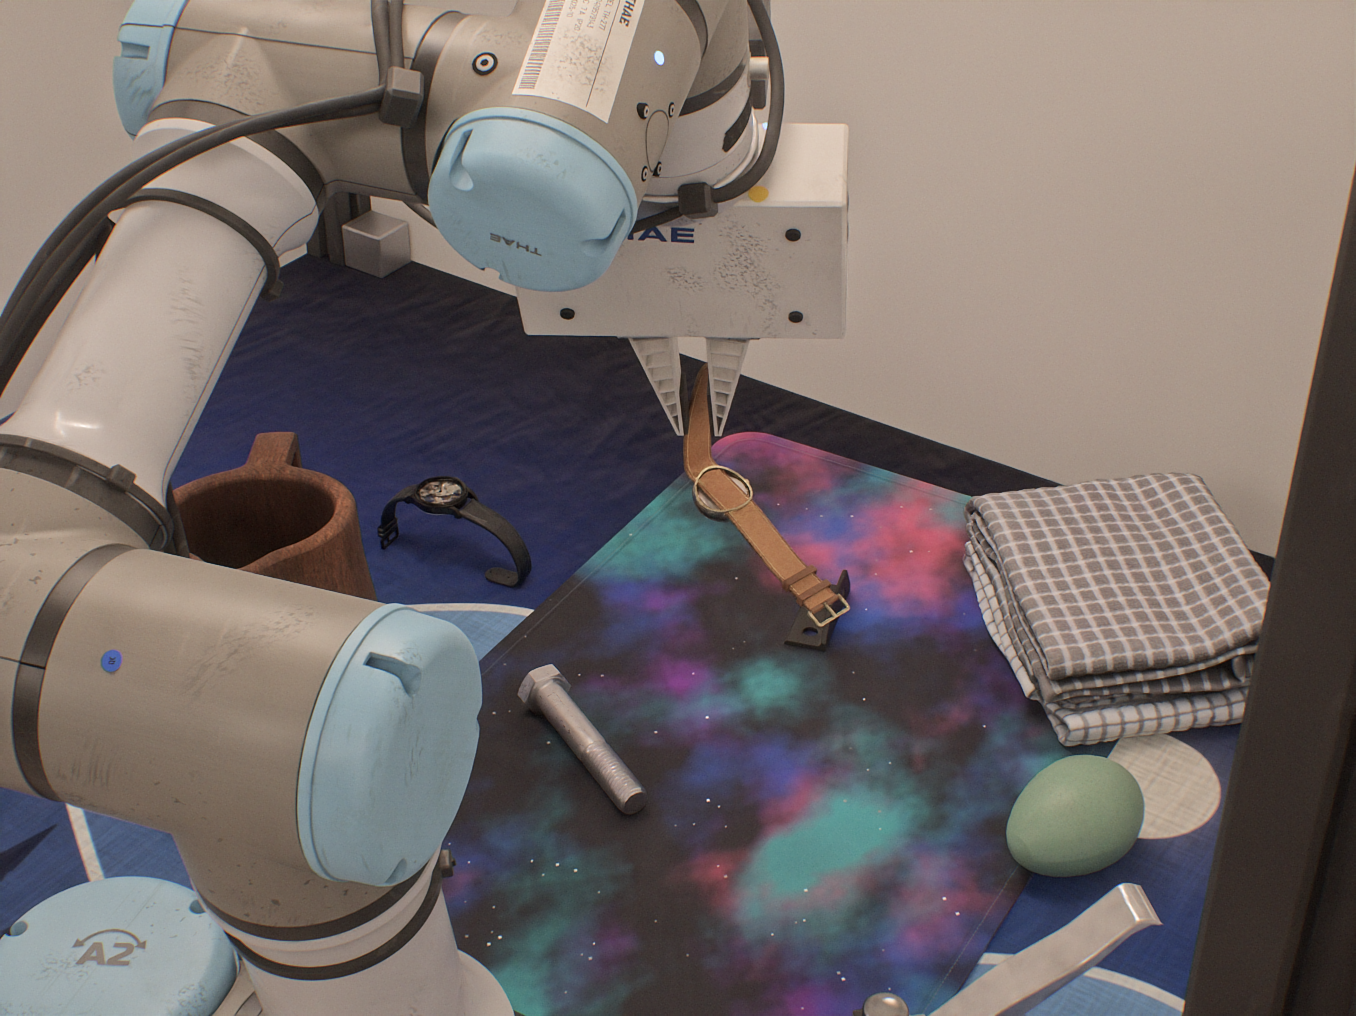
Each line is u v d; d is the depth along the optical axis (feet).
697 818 3.595
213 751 1.731
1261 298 3.995
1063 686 3.682
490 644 4.020
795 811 3.609
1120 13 3.887
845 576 4.061
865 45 4.252
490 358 4.953
